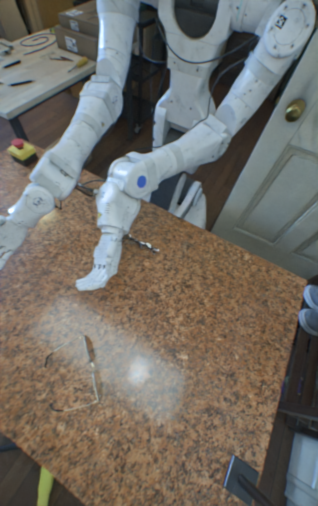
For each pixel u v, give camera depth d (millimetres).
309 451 985
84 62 1302
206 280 676
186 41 575
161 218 783
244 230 1394
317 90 734
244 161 2157
